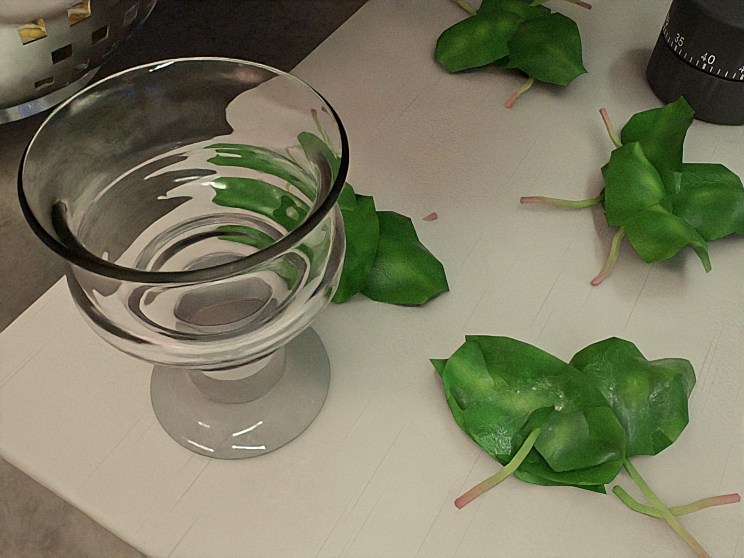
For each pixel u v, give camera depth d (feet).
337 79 1.163
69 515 0.762
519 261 0.933
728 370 0.837
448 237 0.956
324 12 1.372
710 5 1.020
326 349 0.842
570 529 0.717
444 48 1.176
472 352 0.792
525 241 0.955
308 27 1.340
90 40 0.984
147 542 0.699
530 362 0.765
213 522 0.713
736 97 1.070
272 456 0.757
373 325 0.865
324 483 0.740
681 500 0.738
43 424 0.774
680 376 0.772
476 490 0.676
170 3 1.379
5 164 1.092
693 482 0.751
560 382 0.771
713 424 0.793
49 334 0.845
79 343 0.839
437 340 0.853
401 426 0.783
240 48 1.293
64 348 0.834
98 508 0.718
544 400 0.768
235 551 0.696
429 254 0.911
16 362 0.821
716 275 0.926
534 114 1.120
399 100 1.134
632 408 0.751
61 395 0.796
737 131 1.107
